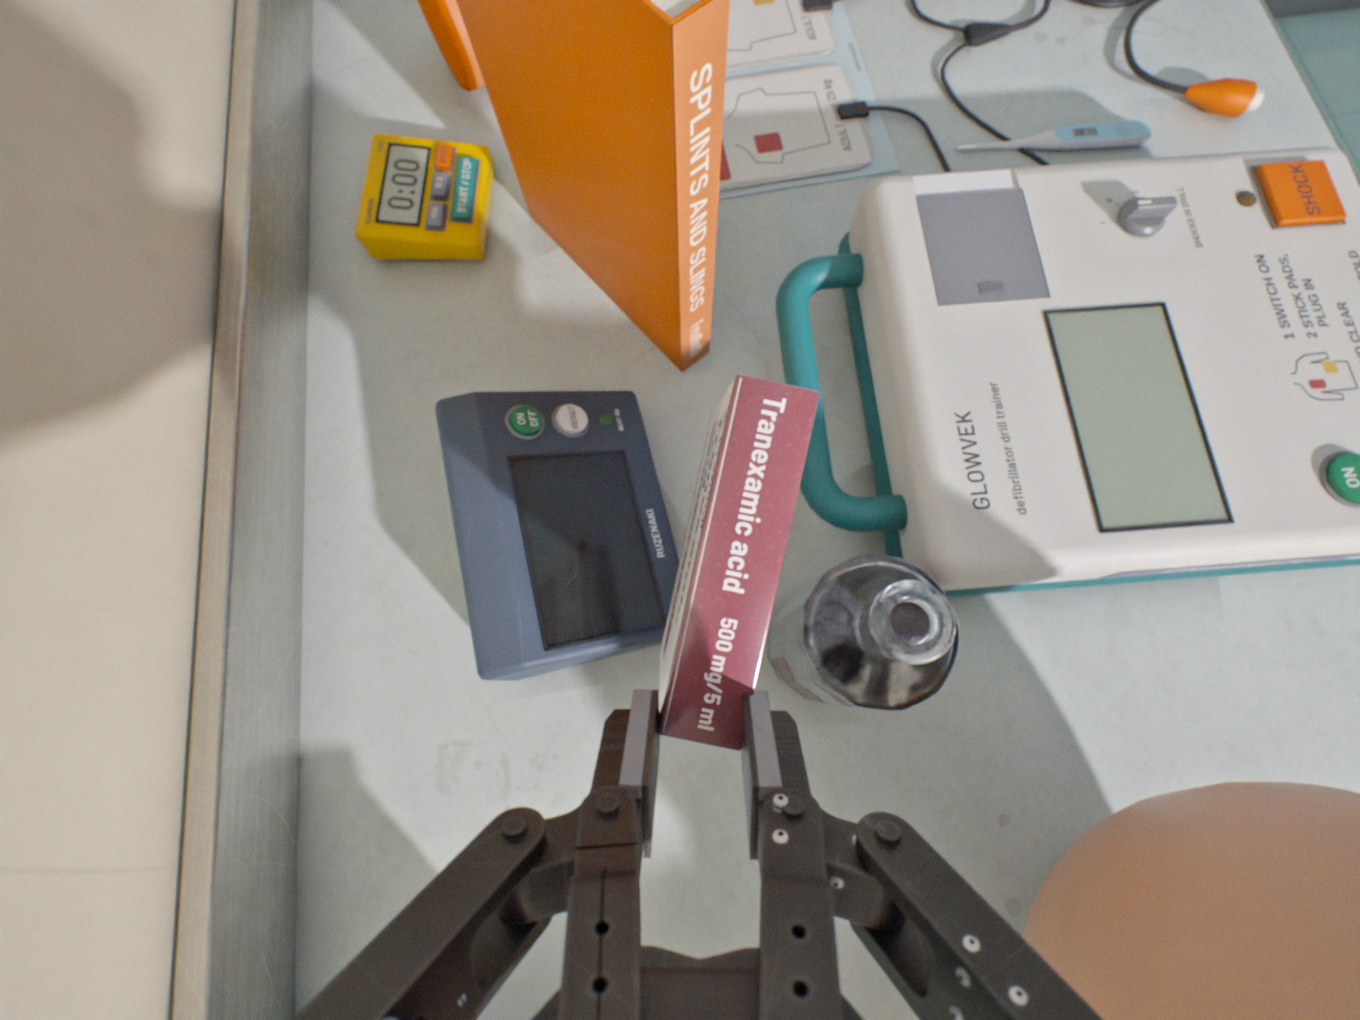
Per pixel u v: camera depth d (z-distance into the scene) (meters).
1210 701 0.334
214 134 0.363
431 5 0.383
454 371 0.391
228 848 0.272
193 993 0.250
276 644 0.323
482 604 0.290
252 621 0.308
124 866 0.243
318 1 0.477
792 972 0.100
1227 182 0.335
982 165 0.430
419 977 0.105
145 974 0.245
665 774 0.326
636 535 0.329
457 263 0.413
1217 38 0.460
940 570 0.288
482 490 0.305
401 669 0.342
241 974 0.269
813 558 0.357
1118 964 0.184
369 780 0.327
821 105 0.442
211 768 0.273
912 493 0.305
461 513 0.302
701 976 0.105
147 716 0.263
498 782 0.326
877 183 0.339
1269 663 0.339
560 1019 0.094
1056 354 0.308
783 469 0.173
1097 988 0.187
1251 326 0.313
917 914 0.115
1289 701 0.334
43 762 0.218
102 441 0.260
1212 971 0.165
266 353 0.351
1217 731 0.330
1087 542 0.285
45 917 0.212
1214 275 0.320
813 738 0.331
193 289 0.327
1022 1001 0.100
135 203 0.296
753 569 0.173
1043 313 0.315
